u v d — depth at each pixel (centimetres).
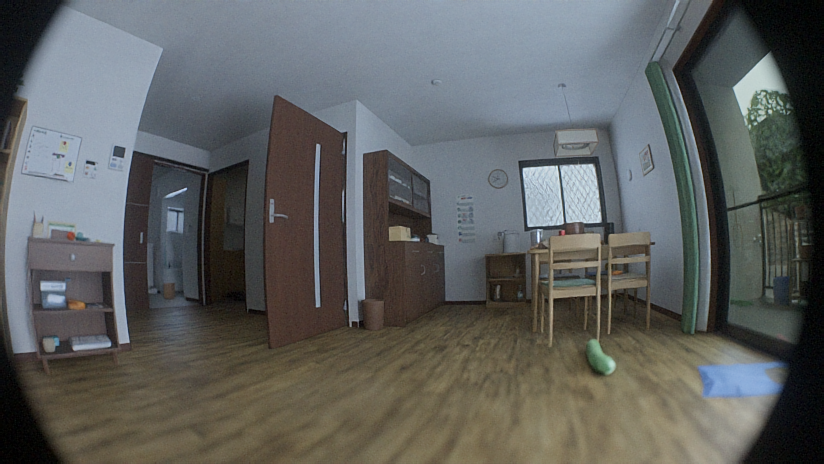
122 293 148.6
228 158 399.8
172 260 568.0
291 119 242.3
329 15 181.3
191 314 312.2
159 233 482.8
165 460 56.0
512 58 236.9
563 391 118.4
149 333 198.3
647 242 186.0
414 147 475.9
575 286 198.2
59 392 60.2
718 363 85.1
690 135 140.0
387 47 228.5
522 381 140.1
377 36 212.5
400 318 301.3
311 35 202.5
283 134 233.5
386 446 89.9
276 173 226.6
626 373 118.2
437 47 228.9
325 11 176.1
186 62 196.5
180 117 292.9
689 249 145.5
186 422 84.0
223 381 135.1
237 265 495.8
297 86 279.8
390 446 89.9
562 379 132.6
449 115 366.8
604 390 107.7
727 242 118.6
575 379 128.8
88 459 37.2
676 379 91.2
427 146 468.0
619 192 352.8
